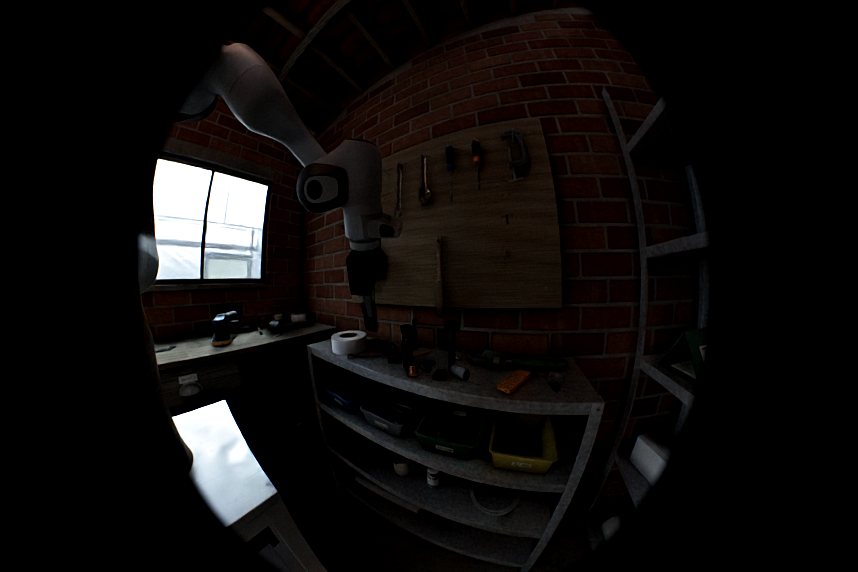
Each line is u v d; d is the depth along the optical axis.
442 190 0.711
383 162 0.848
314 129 1.287
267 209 1.018
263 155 0.897
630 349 0.411
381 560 0.402
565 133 0.501
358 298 0.926
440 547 0.474
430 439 0.478
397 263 0.812
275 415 0.866
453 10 0.578
